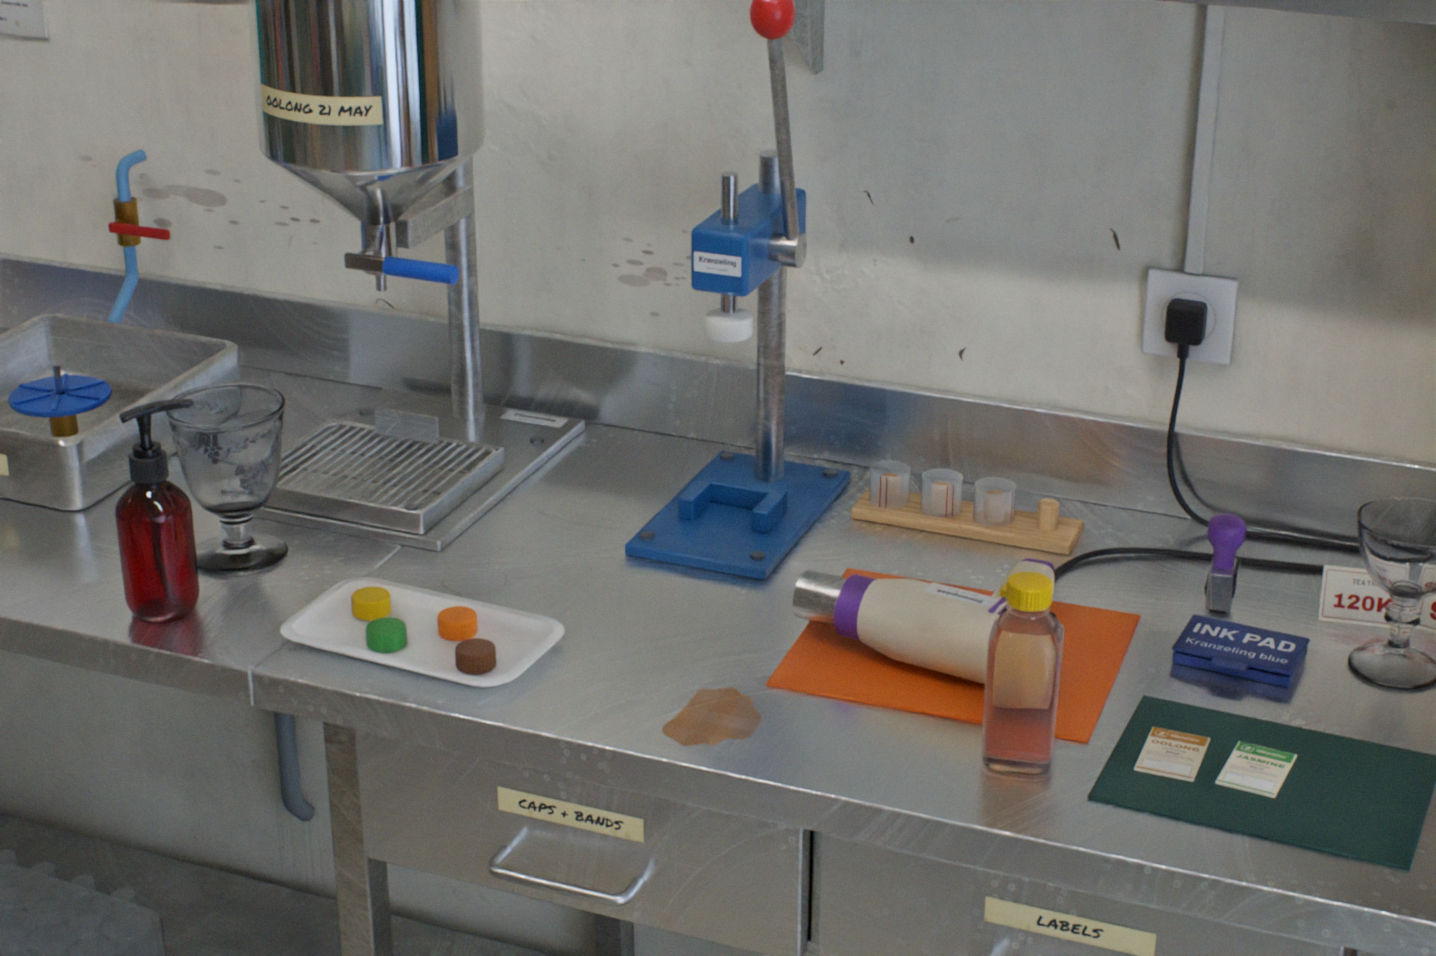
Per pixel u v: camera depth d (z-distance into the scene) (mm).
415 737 1851
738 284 2006
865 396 2250
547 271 2361
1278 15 1977
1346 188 2011
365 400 2443
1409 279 2021
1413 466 2063
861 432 2267
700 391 2320
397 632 1910
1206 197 2047
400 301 2445
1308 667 1899
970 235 2166
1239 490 2136
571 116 2281
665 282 2312
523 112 2300
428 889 2759
